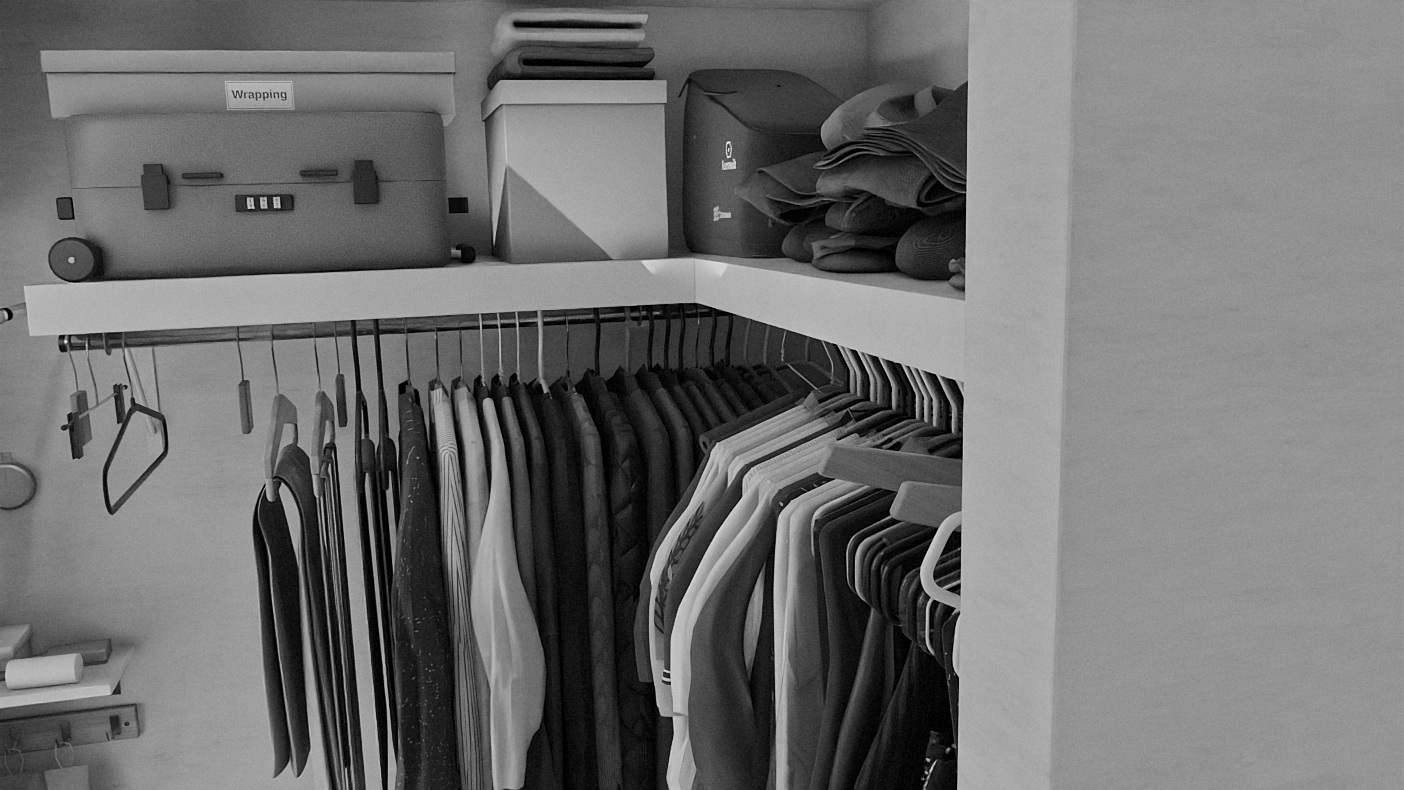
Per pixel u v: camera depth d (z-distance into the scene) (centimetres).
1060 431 59.3
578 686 162.4
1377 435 64.7
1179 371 60.4
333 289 154.7
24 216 180.7
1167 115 57.7
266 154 153.0
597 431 160.6
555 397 187.0
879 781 102.9
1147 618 62.4
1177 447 61.1
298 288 153.5
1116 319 58.8
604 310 177.9
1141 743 63.7
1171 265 59.2
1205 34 57.5
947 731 105.0
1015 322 62.8
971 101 65.7
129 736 196.4
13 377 184.0
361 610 205.2
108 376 187.8
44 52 149.7
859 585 106.0
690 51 204.7
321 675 164.2
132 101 153.8
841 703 113.9
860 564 105.7
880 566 102.1
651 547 163.0
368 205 157.5
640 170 168.7
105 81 152.5
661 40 203.0
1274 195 60.2
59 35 177.9
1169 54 57.2
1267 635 64.9
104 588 193.0
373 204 157.7
